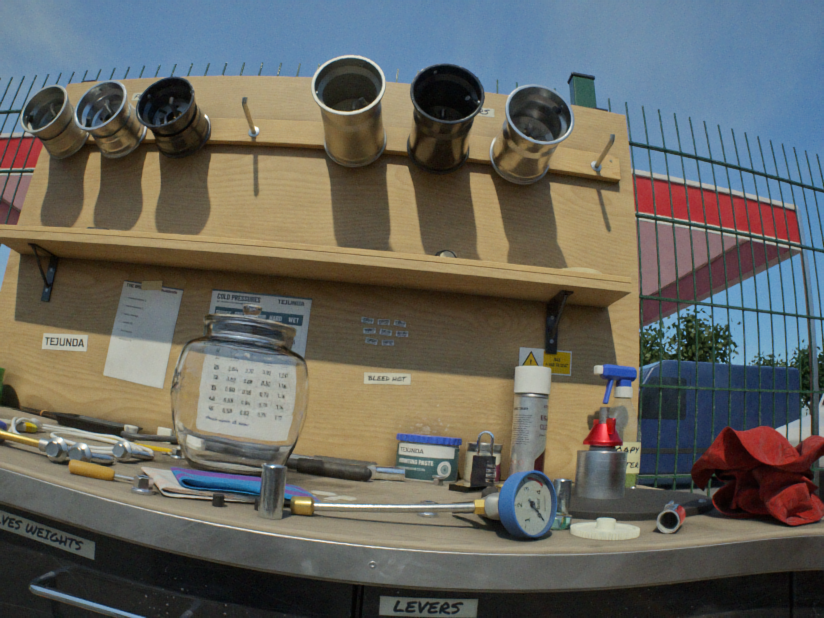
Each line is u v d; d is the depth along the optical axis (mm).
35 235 921
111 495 375
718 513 513
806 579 400
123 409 972
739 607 395
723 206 2681
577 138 1141
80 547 397
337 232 1071
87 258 1034
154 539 367
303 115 1137
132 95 1150
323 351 1012
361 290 1043
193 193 1086
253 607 393
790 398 8889
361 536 379
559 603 400
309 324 1024
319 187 1094
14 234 921
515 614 397
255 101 1145
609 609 397
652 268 4456
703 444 8666
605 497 626
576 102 1199
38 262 978
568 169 1098
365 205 1086
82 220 1067
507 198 1098
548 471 966
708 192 2698
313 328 1023
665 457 8609
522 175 1058
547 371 928
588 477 644
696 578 367
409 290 1045
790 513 409
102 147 1048
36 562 390
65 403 969
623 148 1140
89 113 1010
